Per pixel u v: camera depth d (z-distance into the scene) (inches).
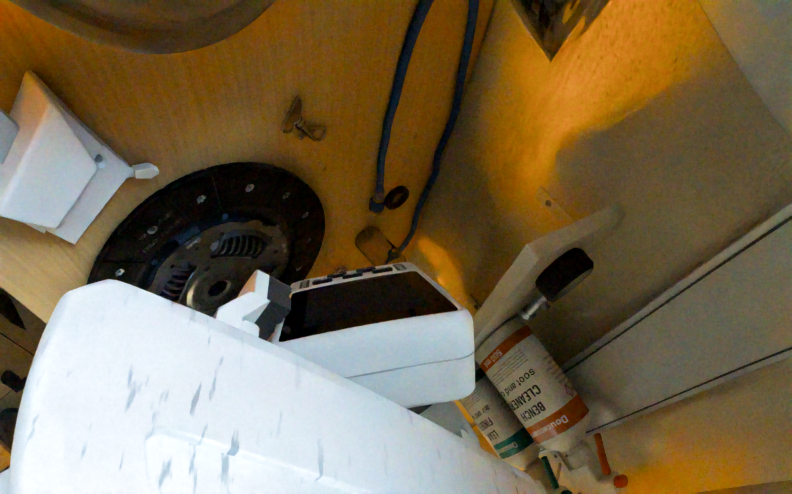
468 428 6.92
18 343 38.01
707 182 8.98
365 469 4.20
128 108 7.25
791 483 11.14
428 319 5.24
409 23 9.25
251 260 14.60
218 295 15.29
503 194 15.12
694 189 9.24
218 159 9.79
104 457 2.47
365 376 5.64
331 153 12.20
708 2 7.81
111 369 2.73
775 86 7.65
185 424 3.02
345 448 4.12
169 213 10.01
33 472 2.10
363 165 13.76
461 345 5.42
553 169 12.20
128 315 2.99
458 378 5.75
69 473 2.25
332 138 11.48
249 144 9.91
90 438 2.44
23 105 6.17
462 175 16.13
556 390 16.32
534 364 16.38
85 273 10.34
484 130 13.26
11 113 6.26
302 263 17.38
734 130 8.28
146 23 5.37
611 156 10.33
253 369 3.71
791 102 7.61
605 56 9.24
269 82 8.48
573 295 16.06
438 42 10.16
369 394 4.82
